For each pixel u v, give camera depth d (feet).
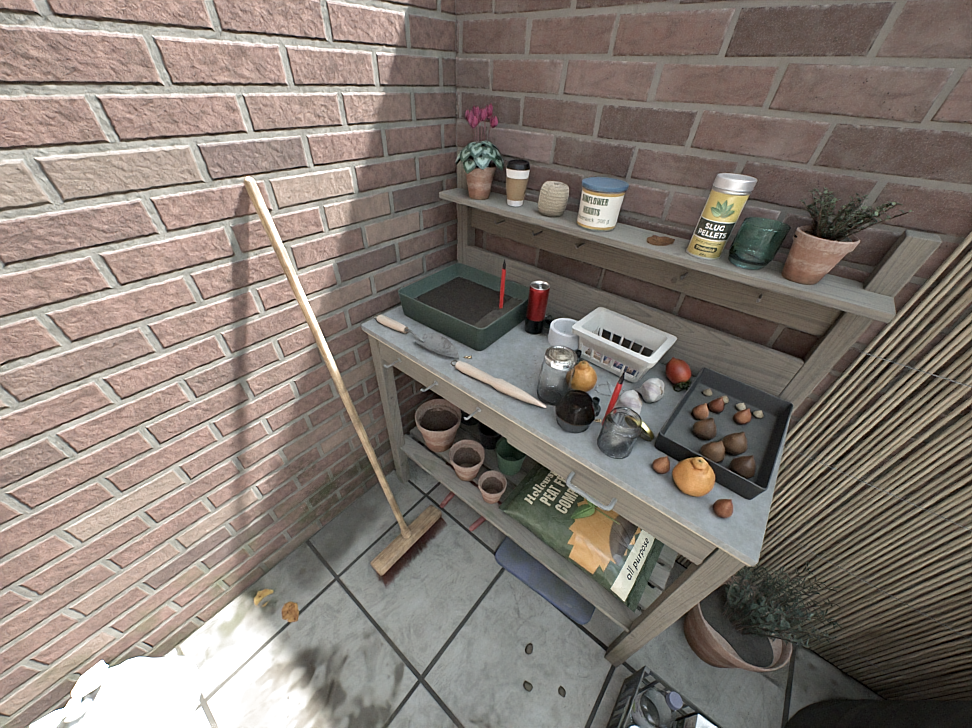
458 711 3.540
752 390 2.843
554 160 3.205
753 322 2.834
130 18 1.836
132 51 1.887
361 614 4.136
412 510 5.130
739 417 2.689
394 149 3.270
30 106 1.725
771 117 2.235
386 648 3.902
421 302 3.456
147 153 2.091
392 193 3.454
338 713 3.498
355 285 3.590
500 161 3.280
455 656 3.872
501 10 2.894
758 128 2.290
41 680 2.933
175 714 3.101
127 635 3.351
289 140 2.608
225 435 3.228
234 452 3.371
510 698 3.624
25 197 1.829
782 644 3.498
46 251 1.960
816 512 3.184
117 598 3.122
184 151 2.207
